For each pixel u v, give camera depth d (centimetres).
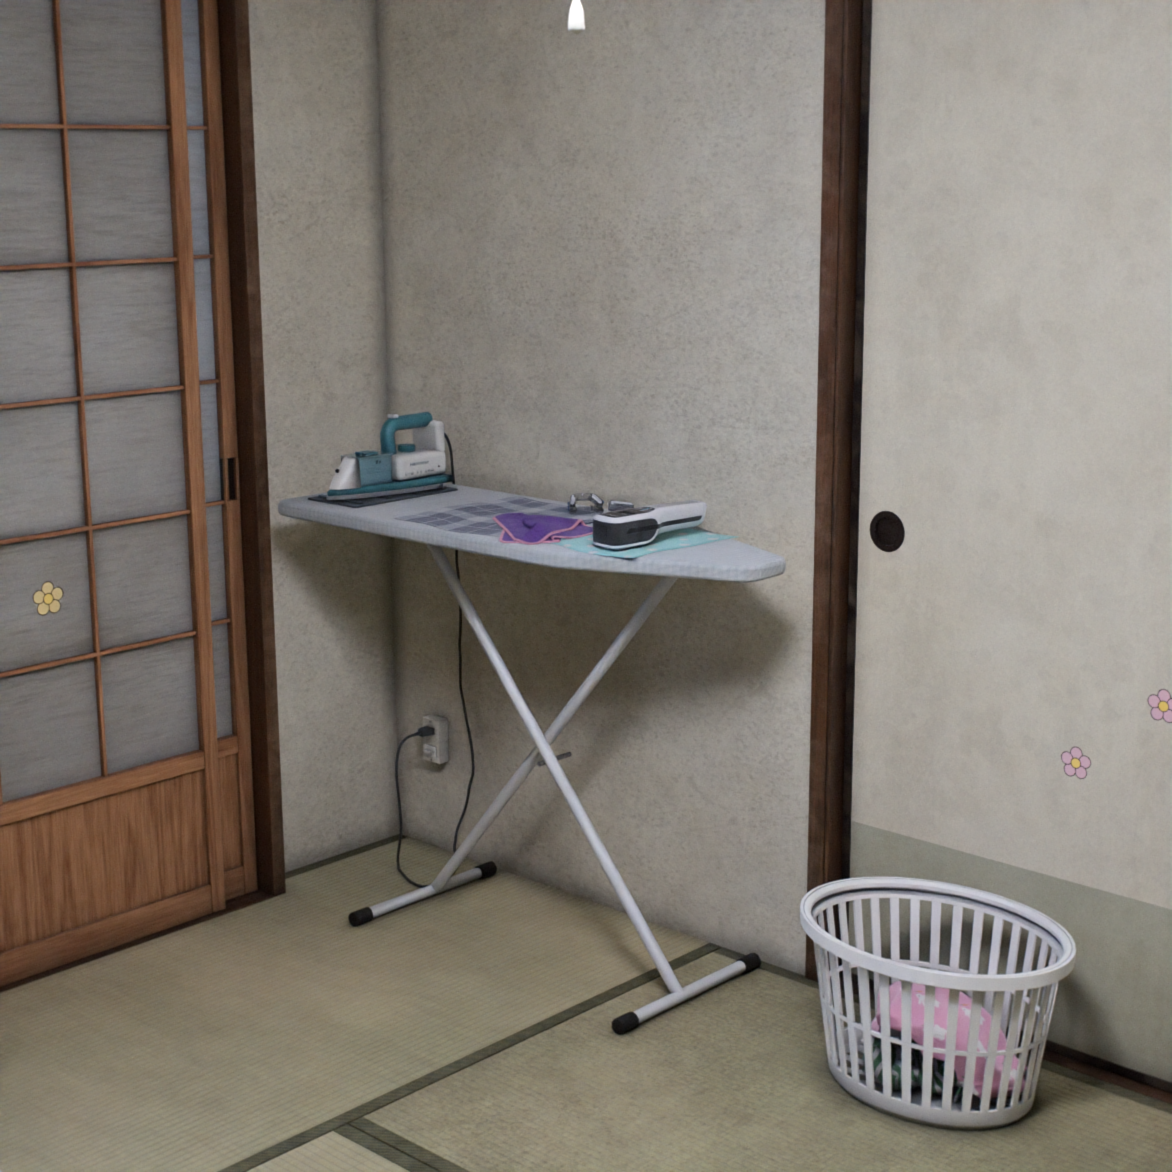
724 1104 295.3
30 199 322.3
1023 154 289.3
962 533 307.7
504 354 368.2
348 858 399.8
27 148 320.5
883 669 322.8
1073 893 304.4
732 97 320.9
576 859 377.4
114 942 354.8
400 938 358.7
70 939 347.6
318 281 376.5
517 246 361.1
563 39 344.7
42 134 322.2
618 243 343.6
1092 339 286.5
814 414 319.9
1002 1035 300.6
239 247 353.0
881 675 323.3
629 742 362.1
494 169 361.9
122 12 329.9
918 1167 276.6
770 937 345.6
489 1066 308.1
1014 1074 295.8
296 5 363.1
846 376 316.0
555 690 373.6
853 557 323.2
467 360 375.6
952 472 307.1
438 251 376.2
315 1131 287.8
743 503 333.5
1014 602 303.2
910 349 308.8
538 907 373.1
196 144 348.6
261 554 364.6
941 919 323.0
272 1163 278.8
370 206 383.3
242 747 374.4
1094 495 290.5
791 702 333.4
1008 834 311.0
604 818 370.1
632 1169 276.5
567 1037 318.0
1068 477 293.0
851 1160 278.6
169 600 354.8
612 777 366.7
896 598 318.6
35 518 331.8
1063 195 285.9
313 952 352.7
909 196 304.3
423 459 366.8
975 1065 291.1
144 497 347.5
